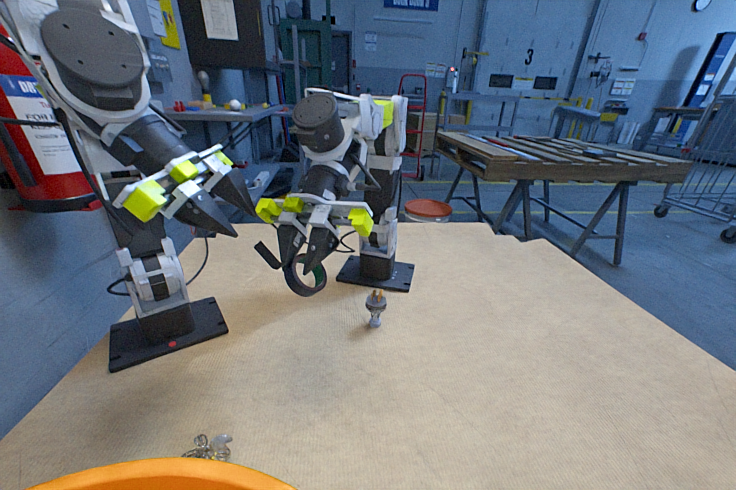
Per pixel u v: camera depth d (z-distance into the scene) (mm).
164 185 350
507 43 7311
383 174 679
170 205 324
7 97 686
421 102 7190
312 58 4666
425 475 392
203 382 501
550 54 7521
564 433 449
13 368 815
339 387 504
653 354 598
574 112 6527
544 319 679
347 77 7471
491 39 7243
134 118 302
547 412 478
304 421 450
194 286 736
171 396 477
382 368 543
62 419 442
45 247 897
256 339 592
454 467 402
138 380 500
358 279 775
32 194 769
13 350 815
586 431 454
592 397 506
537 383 526
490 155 1728
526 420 465
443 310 694
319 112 380
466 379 528
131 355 532
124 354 533
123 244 482
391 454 414
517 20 7134
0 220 788
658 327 653
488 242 1022
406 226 1085
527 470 403
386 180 681
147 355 533
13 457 400
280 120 4865
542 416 472
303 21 4392
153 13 1332
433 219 1978
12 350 812
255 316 650
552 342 616
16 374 822
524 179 1773
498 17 7067
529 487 386
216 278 770
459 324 654
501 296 751
